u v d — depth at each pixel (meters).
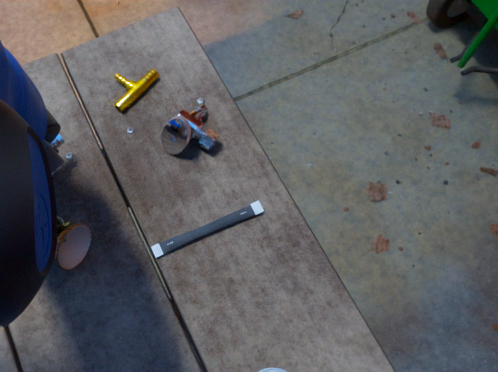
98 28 1.619
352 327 0.453
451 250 1.292
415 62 1.493
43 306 0.480
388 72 1.487
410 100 1.450
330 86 1.484
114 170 0.528
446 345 1.213
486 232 1.302
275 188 0.505
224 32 1.579
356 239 1.319
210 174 0.515
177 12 0.590
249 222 0.494
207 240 0.491
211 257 0.485
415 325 1.234
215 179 0.513
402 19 1.549
